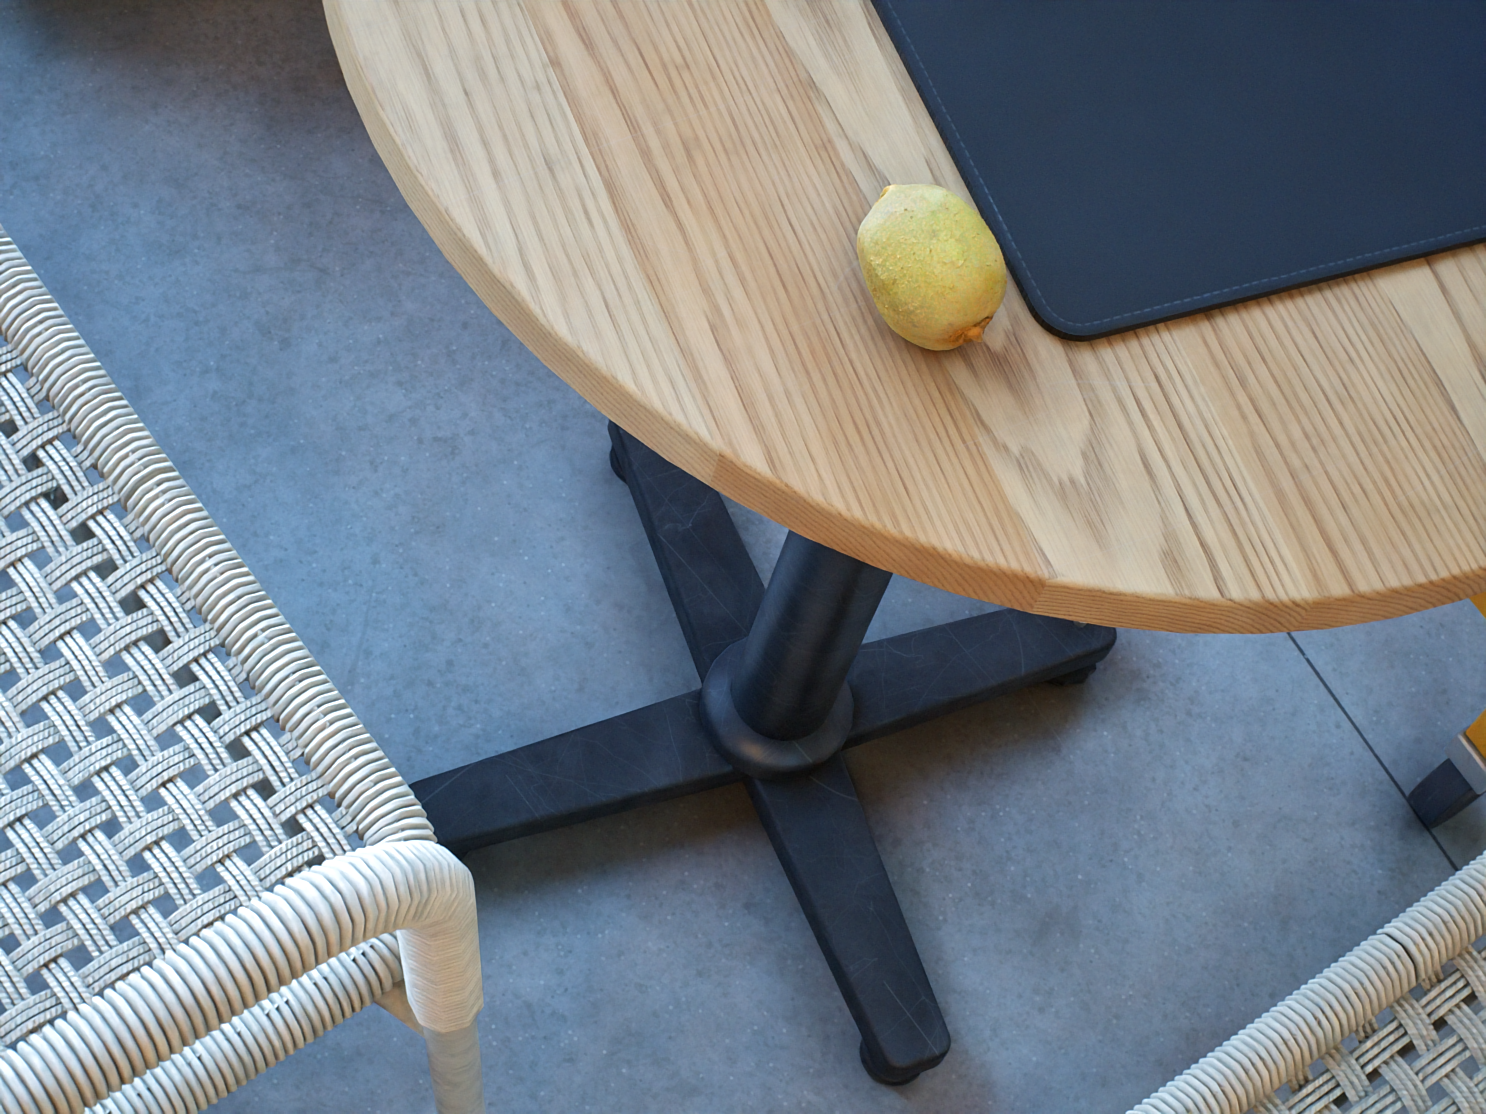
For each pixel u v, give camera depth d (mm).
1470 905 1201
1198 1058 1639
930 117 983
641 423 915
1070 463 922
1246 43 1022
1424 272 989
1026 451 921
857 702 1662
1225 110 1004
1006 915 1663
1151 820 1711
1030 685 1709
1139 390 941
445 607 1699
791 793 1626
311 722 1152
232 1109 1525
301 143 1847
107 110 1834
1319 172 997
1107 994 1649
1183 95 1004
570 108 958
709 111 968
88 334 1748
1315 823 1729
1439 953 1194
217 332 1765
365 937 900
